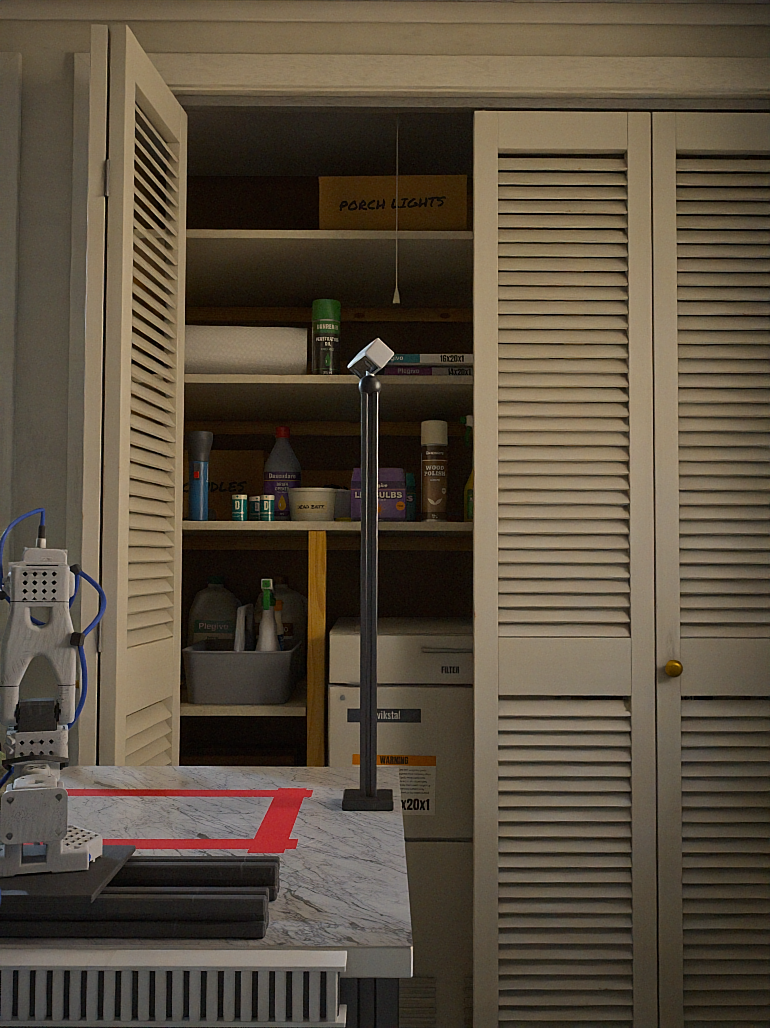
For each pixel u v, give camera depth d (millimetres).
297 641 2516
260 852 1010
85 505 1631
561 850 1924
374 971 768
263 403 2500
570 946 1928
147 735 1797
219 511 2634
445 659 2073
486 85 1951
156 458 1858
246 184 2865
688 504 1957
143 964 740
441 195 2294
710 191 1994
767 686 1938
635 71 1952
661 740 1931
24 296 1940
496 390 1959
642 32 1971
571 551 1962
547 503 1954
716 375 1982
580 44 1969
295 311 2831
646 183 1979
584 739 1939
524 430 1961
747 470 1962
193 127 2545
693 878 1926
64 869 826
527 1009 1920
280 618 2415
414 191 2297
